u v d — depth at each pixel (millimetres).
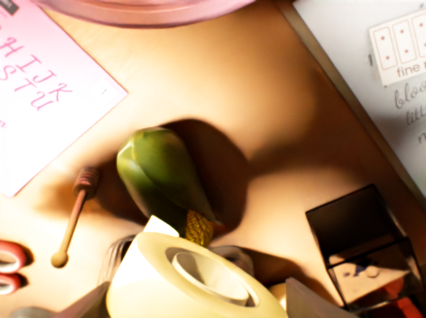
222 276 138
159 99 331
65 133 341
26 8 285
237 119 346
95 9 225
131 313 104
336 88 333
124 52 308
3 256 415
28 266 425
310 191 394
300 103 341
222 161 368
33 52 302
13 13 287
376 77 325
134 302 105
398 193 403
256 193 391
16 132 338
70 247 414
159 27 233
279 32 307
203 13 229
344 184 392
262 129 353
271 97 337
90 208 388
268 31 306
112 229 404
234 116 344
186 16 230
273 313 120
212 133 352
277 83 330
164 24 232
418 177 386
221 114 342
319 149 368
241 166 373
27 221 392
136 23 230
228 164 371
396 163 378
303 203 402
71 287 447
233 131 352
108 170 366
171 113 339
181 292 99
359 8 296
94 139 348
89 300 109
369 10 297
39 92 320
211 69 320
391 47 305
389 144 363
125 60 312
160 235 138
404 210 416
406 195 405
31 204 381
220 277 138
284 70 324
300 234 425
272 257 441
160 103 333
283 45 313
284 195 395
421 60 306
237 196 392
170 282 102
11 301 453
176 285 102
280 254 439
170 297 100
